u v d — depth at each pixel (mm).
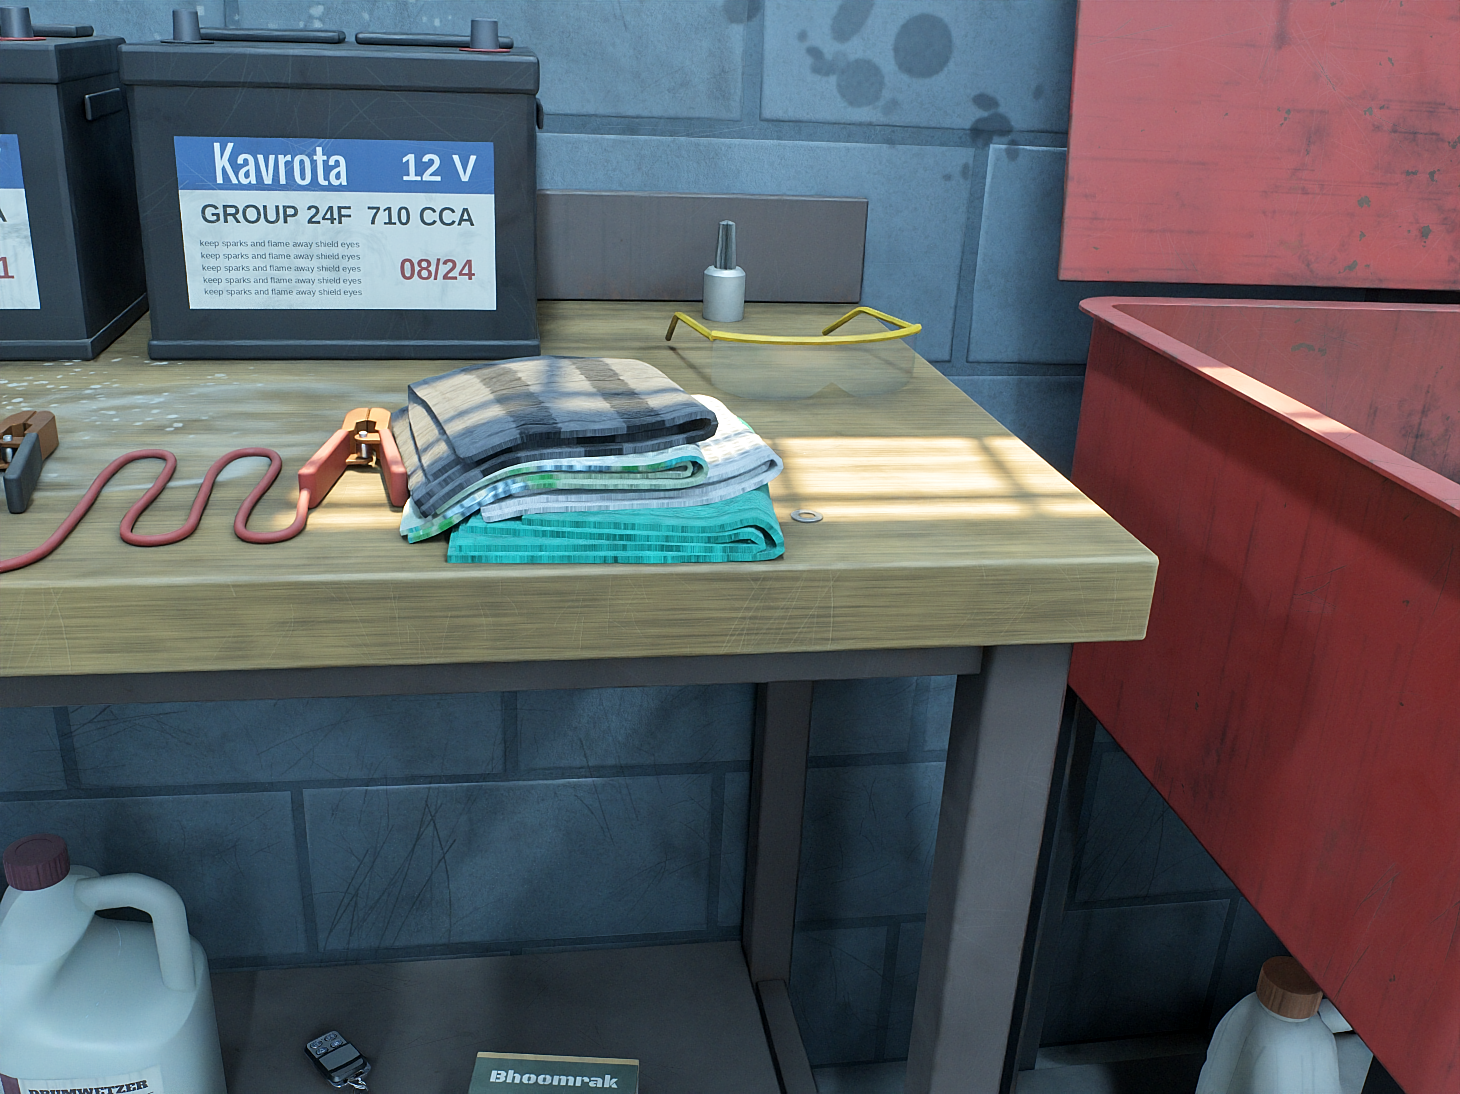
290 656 575
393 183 858
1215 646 827
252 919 1308
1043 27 1103
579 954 1339
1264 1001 936
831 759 1347
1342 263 1049
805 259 1120
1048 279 1188
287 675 608
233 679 605
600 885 1357
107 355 883
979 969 730
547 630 590
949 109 1116
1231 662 809
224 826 1263
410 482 632
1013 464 749
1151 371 902
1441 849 623
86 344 863
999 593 621
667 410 632
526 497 605
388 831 1293
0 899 1254
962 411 846
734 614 602
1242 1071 947
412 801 1285
